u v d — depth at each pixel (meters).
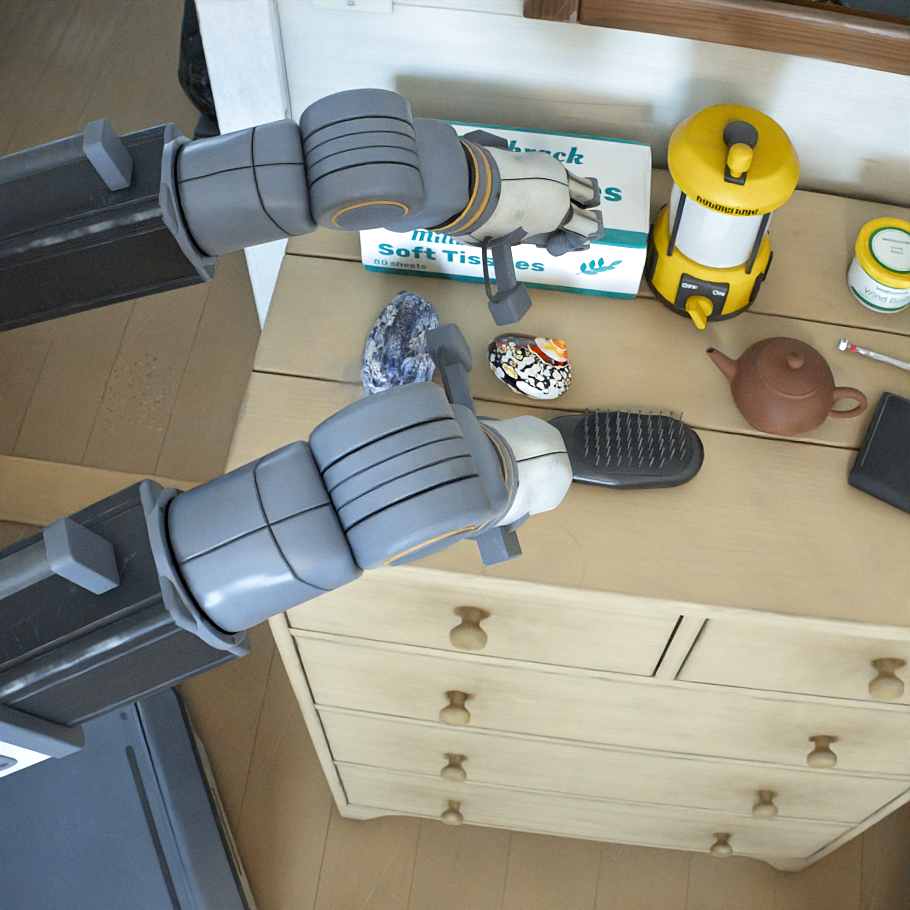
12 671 0.508
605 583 0.880
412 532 0.490
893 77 0.958
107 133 0.623
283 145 0.647
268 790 1.839
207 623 0.513
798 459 0.932
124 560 0.511
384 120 0.637
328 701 1.278
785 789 1.357
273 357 0.970
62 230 0.642
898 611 0.870
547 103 1.055
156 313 2.270
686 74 0.999
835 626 0.871
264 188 0.641
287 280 1.007
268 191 0.642
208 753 1.865
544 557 0.889
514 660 1.083
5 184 0.673
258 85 1.057
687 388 0.961
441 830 1.814
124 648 0.503
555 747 1.312
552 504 0.645
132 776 1.582
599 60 1.001
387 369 0.917
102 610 0.505
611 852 1.800
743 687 1.072
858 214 1.055
